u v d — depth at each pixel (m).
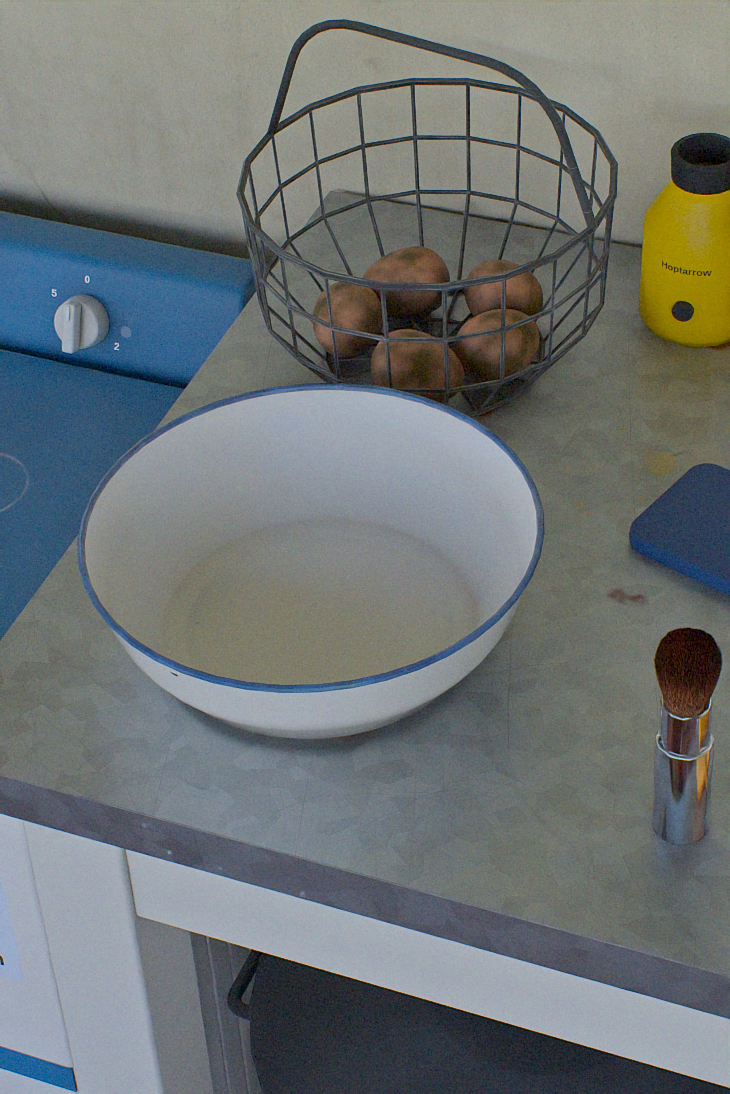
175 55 1.656
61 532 1.573
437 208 1.654
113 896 1.366
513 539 1.334
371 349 1.535
